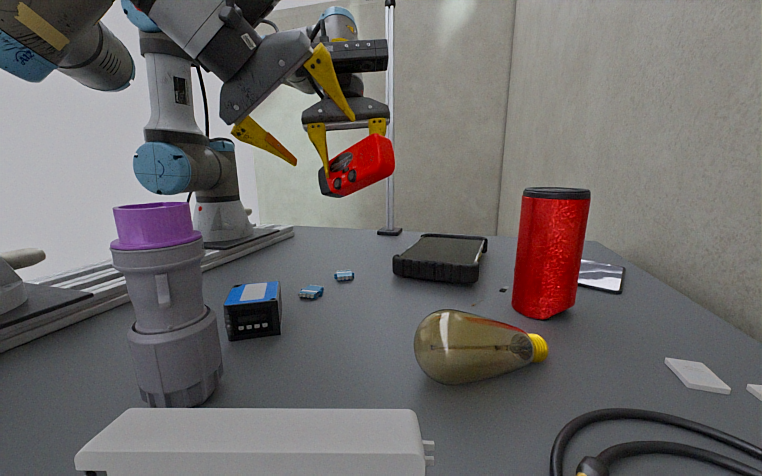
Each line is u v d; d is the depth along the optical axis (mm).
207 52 276
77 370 300
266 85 312
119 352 329
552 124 1468
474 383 277
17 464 205
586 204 351
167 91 507
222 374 276
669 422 229
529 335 300
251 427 161
